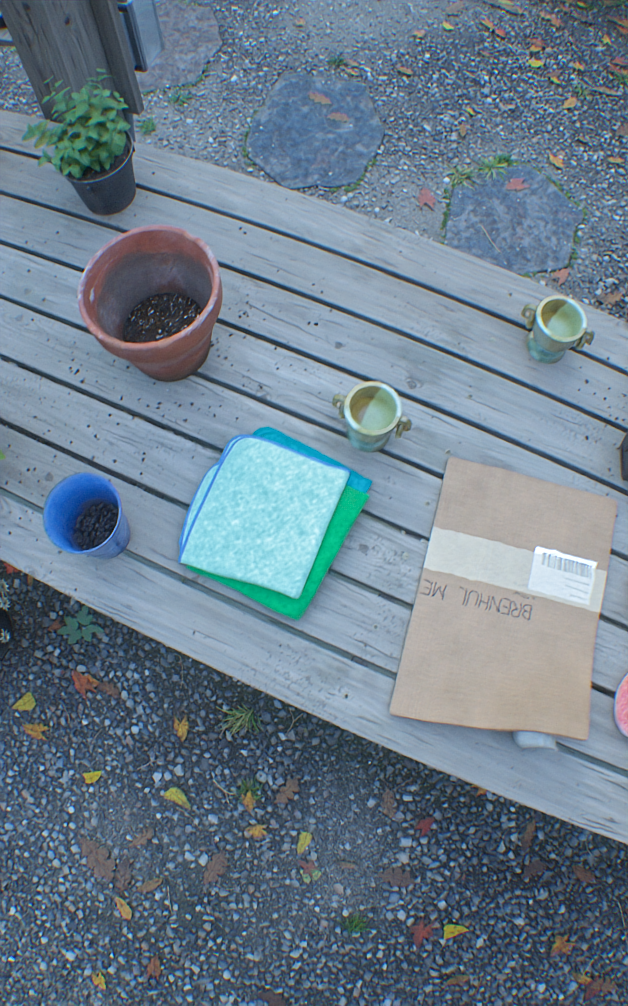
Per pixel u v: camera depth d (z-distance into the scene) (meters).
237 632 0.786
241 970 1.384
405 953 1.386
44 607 1.606
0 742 1.523
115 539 0.748
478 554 0.798
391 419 0.809
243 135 1.959
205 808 1.483
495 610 0.782
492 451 0.836
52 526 0.738
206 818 1.477
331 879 1.435
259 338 0.896
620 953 1.359
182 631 0.787
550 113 1.984
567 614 0.779
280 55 2.063
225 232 0.926
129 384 0.869
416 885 1.426
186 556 0.790
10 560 0.812
